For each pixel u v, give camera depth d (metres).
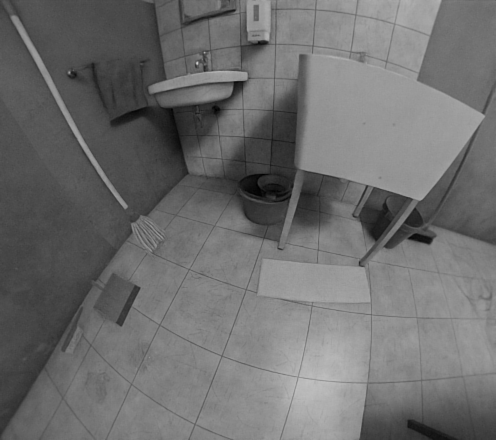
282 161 1.112
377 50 0.437
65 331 0.447
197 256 0.867
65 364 0.335
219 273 0.799
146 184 1.023
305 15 0.427
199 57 0.702
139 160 0.907
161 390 0.389
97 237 0.703
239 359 0.518
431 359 0.369
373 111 0.296
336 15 0.385
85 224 0.618
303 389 0.419
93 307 0.552
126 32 0.425
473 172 0.553
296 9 0.414
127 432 0.230
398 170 0.376
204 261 0.846
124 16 0.359
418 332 0.483
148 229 0.805
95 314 0.563
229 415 0.350
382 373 0.402
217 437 0.281
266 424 0.324
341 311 0.639
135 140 0.827
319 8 0.382
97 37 0.323
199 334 0.584
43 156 0.341
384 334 0.525
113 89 0.503
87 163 0.566
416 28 0.278
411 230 0.659
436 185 0.766
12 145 0.214
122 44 0.449
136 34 0.479
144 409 0.315
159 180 1.142
